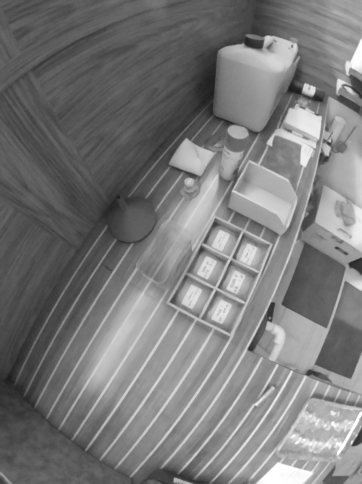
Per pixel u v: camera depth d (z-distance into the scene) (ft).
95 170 1.757
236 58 1.760
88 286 1.927
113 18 0.885
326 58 2.483
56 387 1.530
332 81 2.815
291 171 2.359
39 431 1.135
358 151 3.705
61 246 1.798
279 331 2.229
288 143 2.533
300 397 1.460
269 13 2.269
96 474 0.997
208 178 2.339
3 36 0.453
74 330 1.765
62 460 0.956
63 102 1.074
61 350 1.684
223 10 1.755
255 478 1.110
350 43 1.916
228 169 2.137
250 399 1.502
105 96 1.363
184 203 2.228
